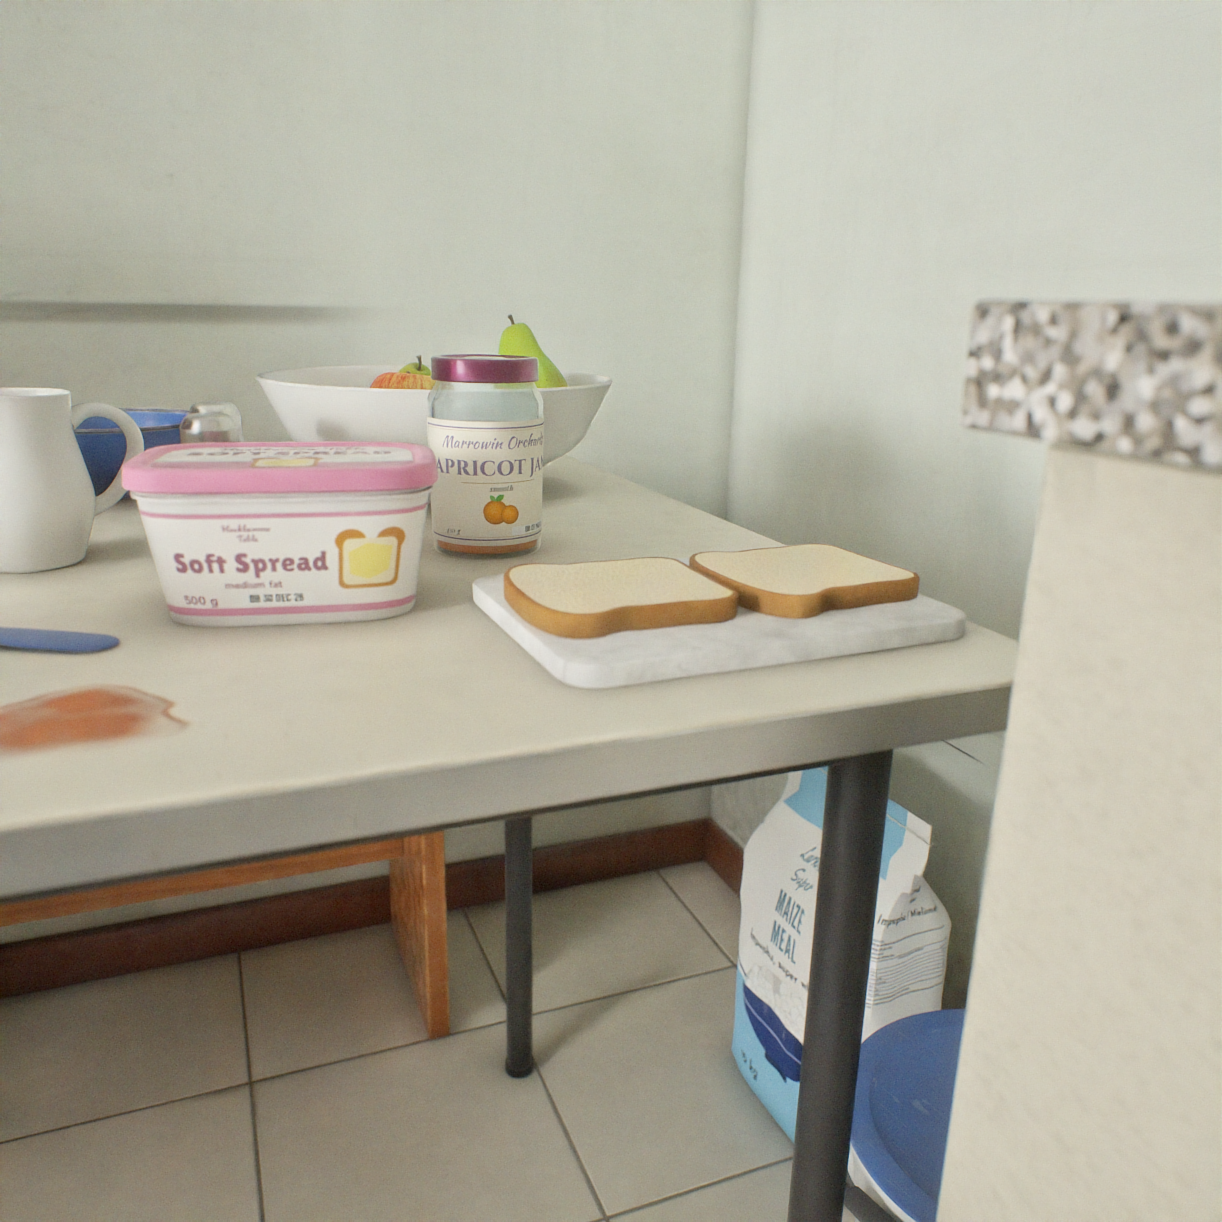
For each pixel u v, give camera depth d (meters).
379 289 1.314
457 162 1.307
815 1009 0.564
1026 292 0.991
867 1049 0.915
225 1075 1.246
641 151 1.390
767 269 1.422
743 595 0.515
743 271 1.483
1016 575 1.037
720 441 1.557
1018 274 0.999
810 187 1.309
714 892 1.658
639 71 1.360
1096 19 0.890
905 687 0.444
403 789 0.359
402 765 0.361
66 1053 1.276
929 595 1.165
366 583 0.510
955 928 1.175
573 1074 1.260
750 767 0.414
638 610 0.474
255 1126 1.170
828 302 1.295
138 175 1.182
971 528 1.091
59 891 0.386
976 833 1.127
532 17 1.292
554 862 1.639
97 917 1.403
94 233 1.181
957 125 1.057
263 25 1.187
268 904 1.478
